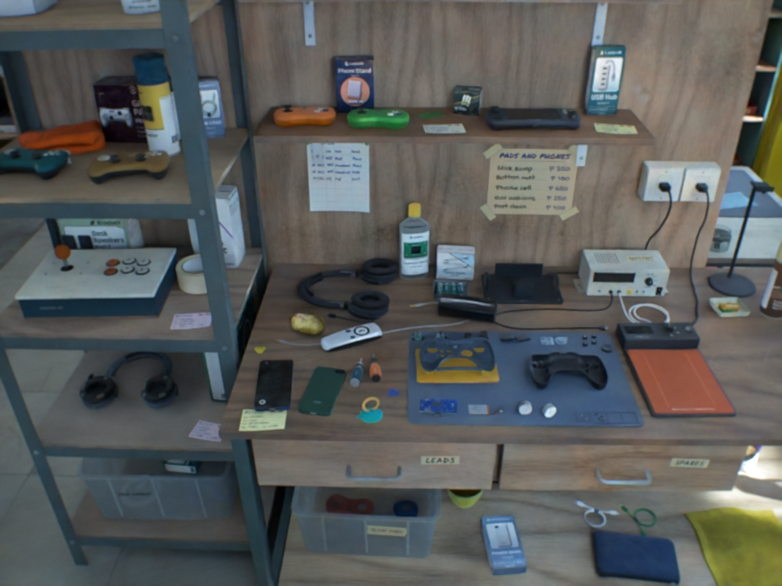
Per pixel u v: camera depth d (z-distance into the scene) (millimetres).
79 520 1886
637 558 1702
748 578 1672
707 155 1644
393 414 1341
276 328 1585
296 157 1679
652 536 1786
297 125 1492
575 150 1643
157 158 1388
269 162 1688
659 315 1620
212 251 1362
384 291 1715
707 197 1592
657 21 1486
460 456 1358
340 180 1704
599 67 1491
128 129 1539
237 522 1883
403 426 1312
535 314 1627
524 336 1540
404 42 1528
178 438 1680
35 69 1580
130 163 1368
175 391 1798
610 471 1369
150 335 1480
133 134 1544
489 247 1795
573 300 1677
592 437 1283
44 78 1591
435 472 1383
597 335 1550
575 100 1585
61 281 1530
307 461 1378
